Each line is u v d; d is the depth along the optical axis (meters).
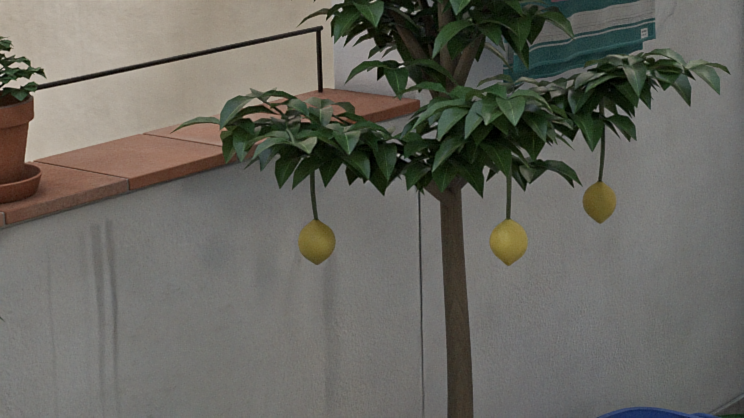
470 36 2.901
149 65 3.105
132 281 2.886
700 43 4.175
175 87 6.006
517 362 3.770
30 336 2.737
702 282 4.339
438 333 3.541
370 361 3.387
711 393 4.452
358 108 3.307
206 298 3.023
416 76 2.901
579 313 3.930
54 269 2.756
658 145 4.092
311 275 3.223
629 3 3.687
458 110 2.594
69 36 6.282
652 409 4.006
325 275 3.253
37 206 2.695
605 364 4.044
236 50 5.796
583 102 2.930
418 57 2.941
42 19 6.352
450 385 3.059
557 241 3.824
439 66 2.909
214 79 5.885
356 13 2.856
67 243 2.769
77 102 6.327
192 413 3.035
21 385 2.737
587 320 3.960
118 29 6.120
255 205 3.084
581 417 3.996
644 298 4.137
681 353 4.307
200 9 5.859
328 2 5.513
